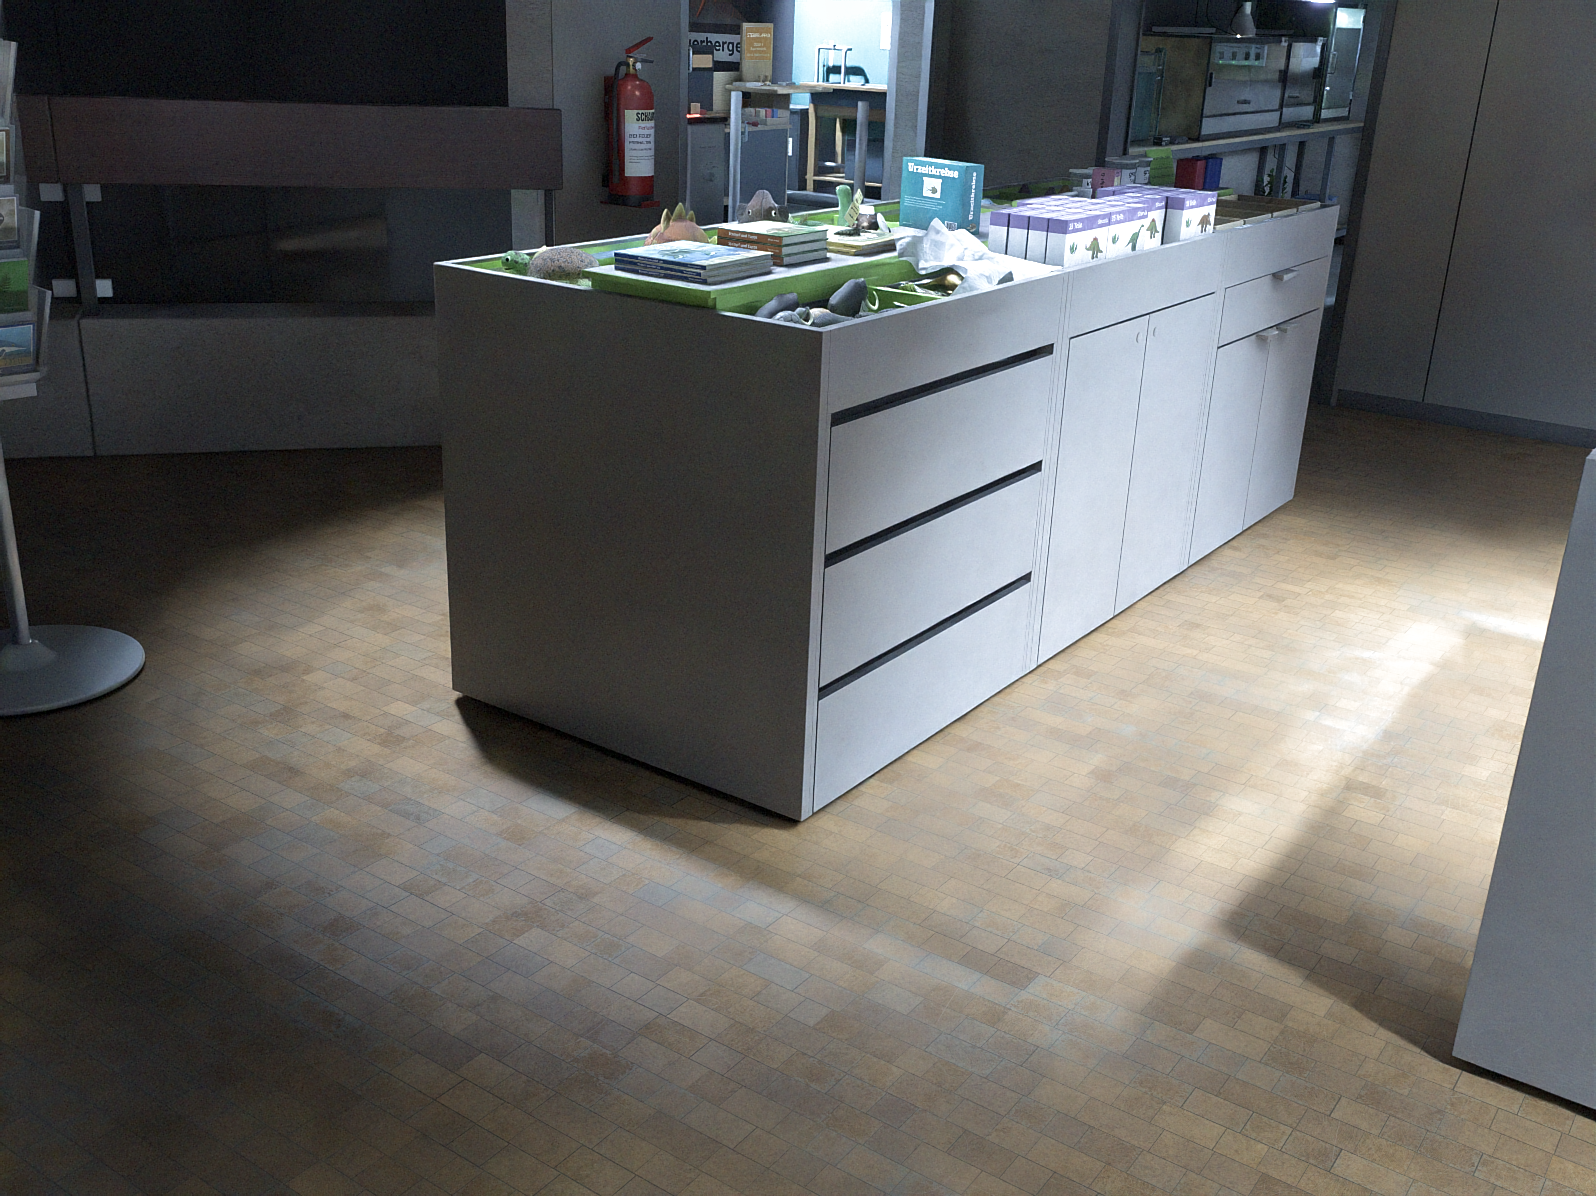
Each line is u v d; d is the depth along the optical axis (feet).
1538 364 18.552
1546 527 15.476
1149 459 12.363
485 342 9.625
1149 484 12.492
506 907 8.335
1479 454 18.035
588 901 8.421
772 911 8.398
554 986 7.690
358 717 10.425
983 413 9.866
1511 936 7.036
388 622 11.999
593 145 16.494
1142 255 11.320
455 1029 7.344
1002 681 11.073
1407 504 16.038
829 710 9.155
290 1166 6.460
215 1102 6.810
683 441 8.921
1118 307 11.190
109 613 11.951
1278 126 29.195
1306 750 10.521
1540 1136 6.948
